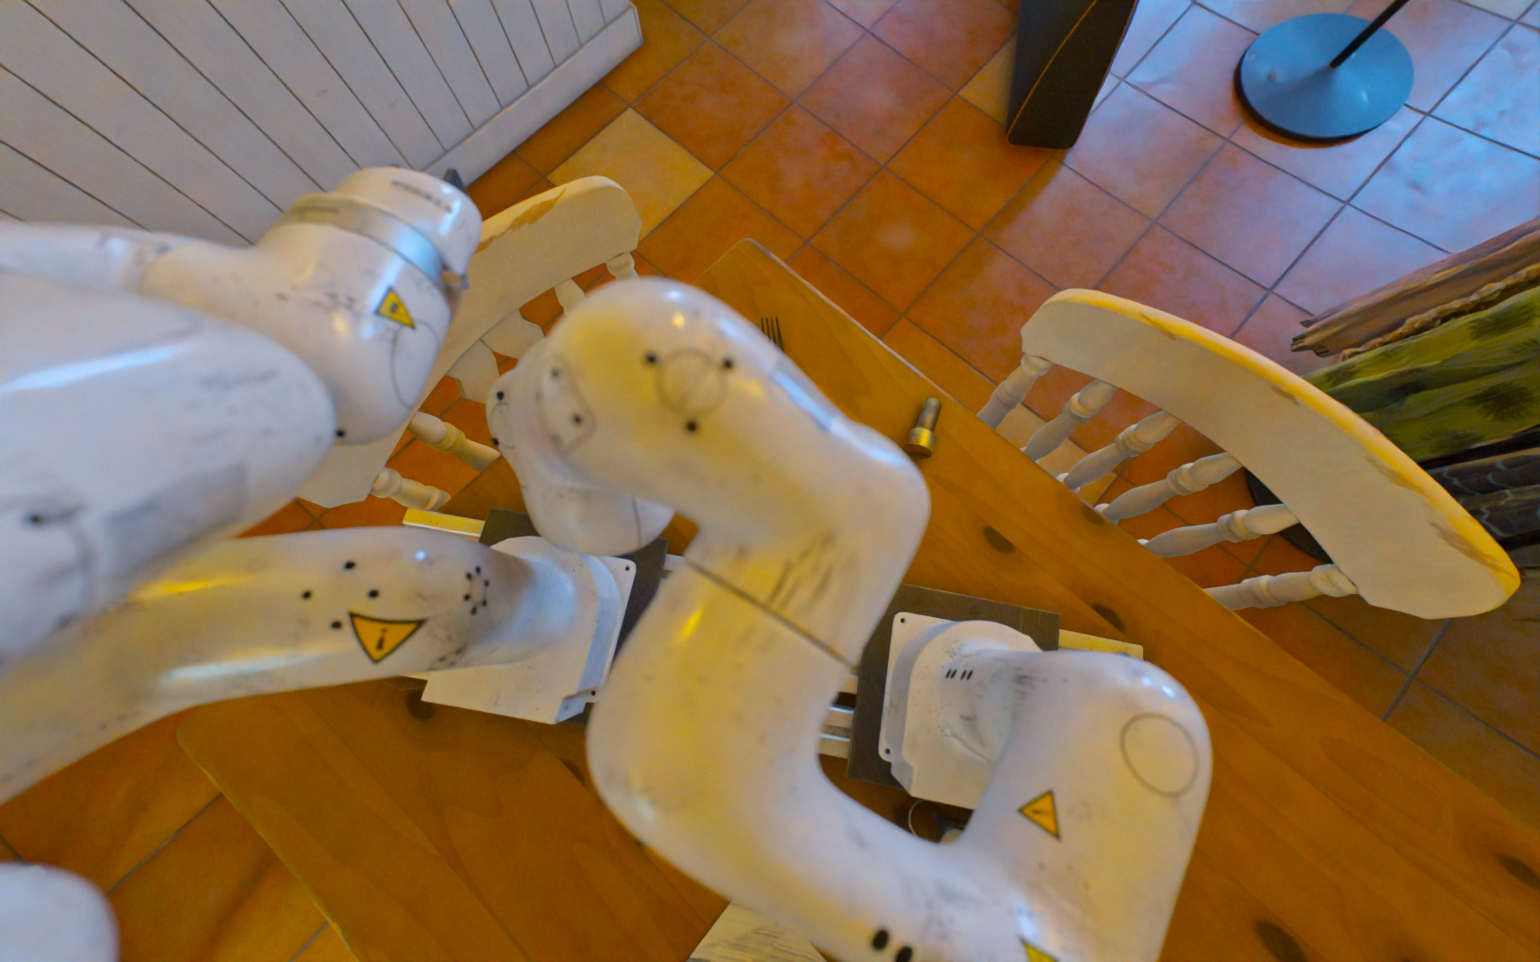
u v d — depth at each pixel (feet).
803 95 5.704
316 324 0.836
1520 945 1.804
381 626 0.937
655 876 1.784
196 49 3.691
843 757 1.752
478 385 2.313
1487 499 3.331
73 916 0.499
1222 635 1.992
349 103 4.350
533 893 1.772
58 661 0.871
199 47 3.694
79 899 0.508
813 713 0.684
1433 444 3.604
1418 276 3.855
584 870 1.787
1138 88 5.750
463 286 1.046
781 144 5.555
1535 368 3.076
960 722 1.372
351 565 0.946
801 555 0.670
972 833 0.967
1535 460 3.198
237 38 3.773
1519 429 3.310
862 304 5.123
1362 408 3.778
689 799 0.620
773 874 0.643
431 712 1.896
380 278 0.921
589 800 1.834
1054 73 4.913
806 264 5.221
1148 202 5.424
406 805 1.829
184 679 0.936
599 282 5.143
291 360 0.710
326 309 0.850
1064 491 2.114
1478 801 1.888
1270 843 1.840
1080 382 4.952
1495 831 1.870
